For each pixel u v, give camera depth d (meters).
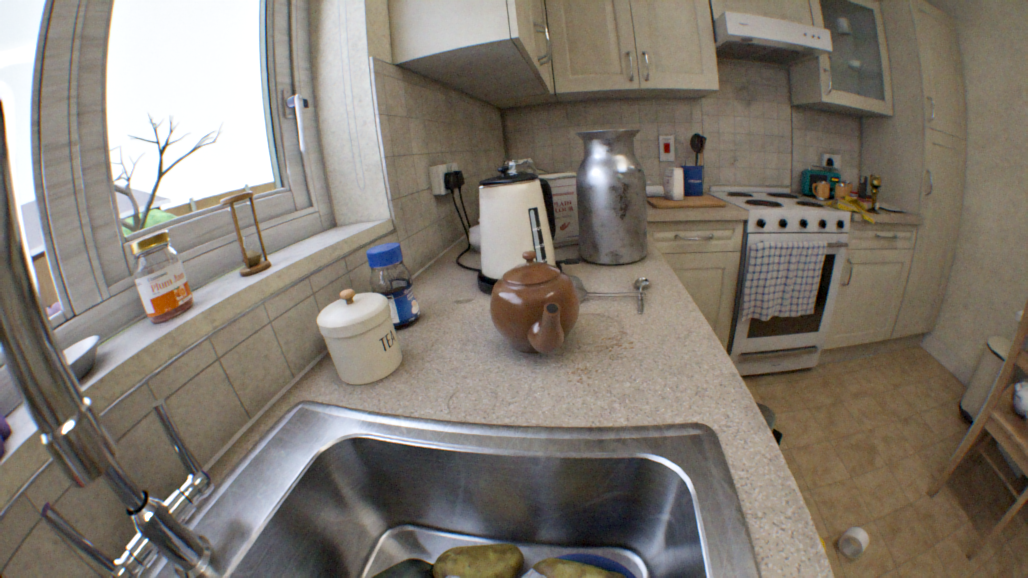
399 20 0.662
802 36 0.997
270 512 0.220
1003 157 0.516
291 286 0.439
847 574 0.511
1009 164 0.481
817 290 1.232
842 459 0.931
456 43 0.673
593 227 0.746
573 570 0.260
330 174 0.724
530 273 0.438
